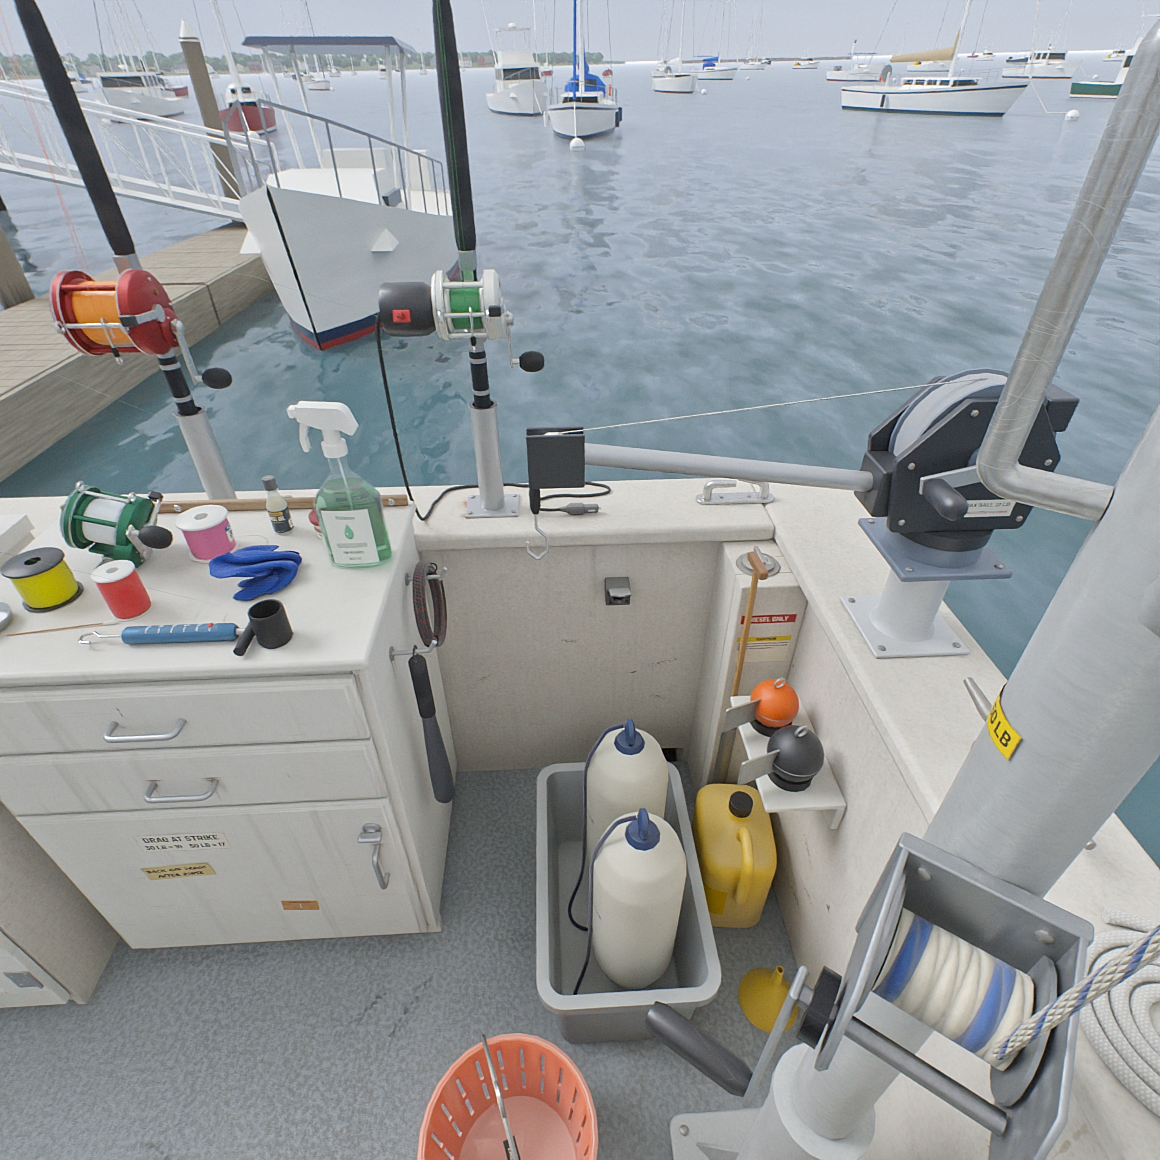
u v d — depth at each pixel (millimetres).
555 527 1317
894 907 400
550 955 1181
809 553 1240
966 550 901
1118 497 299
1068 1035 348
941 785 821
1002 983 392
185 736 967
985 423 811
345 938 1427
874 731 1004
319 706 945
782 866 1450
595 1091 1206
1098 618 312
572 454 837
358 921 1315
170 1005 1322
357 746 1006
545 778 1451
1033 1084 365
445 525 1325
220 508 1107
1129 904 700
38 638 944
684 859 1105
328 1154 1135
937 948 408
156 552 1123
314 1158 1130
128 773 1009
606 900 1093
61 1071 1233
